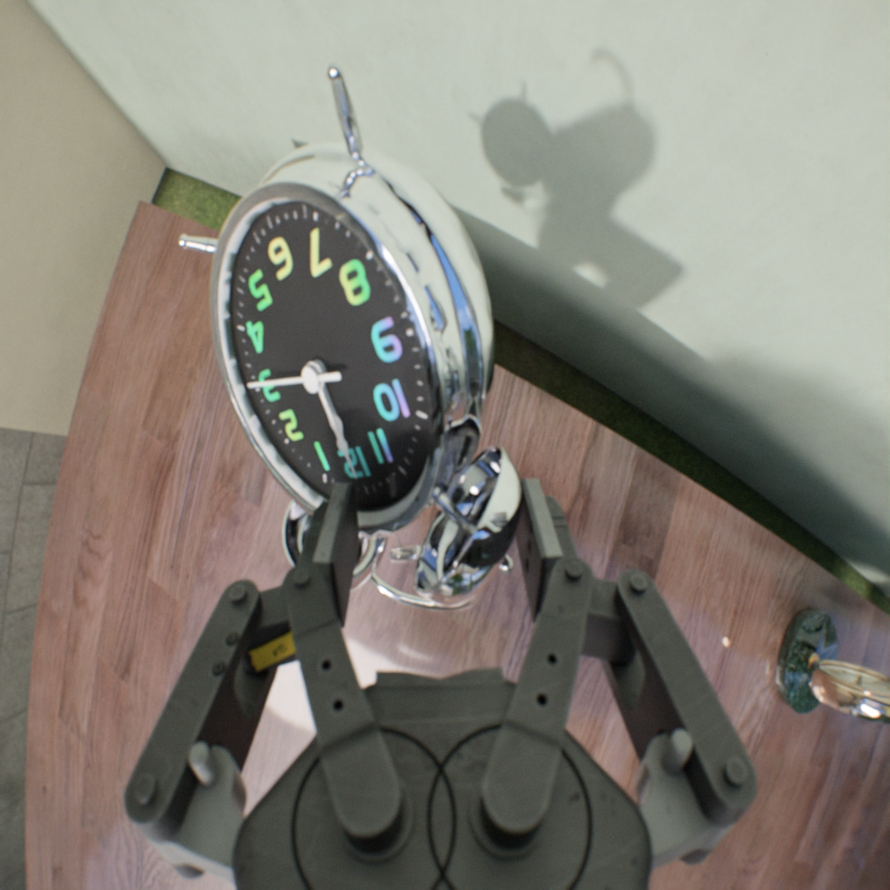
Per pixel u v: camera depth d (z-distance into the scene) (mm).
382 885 57
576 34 356
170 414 471
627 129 428
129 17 547
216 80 680
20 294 807
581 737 453
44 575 462
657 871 443
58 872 438
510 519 131
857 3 166
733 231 453
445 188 739
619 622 105
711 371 774
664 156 429
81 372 1129
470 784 71
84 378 473
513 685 88
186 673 85
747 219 422
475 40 423
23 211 737
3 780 964
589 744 453
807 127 278
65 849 441
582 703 455
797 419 699
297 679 457
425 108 569
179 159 1121
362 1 427
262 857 59
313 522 137
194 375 473
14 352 836
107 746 451
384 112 615
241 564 463
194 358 474
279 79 626
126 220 1126
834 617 456
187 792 68
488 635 459
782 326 528
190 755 70
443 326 114
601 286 760
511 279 932
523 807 60
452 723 81
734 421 888
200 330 475
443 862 60
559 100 446
